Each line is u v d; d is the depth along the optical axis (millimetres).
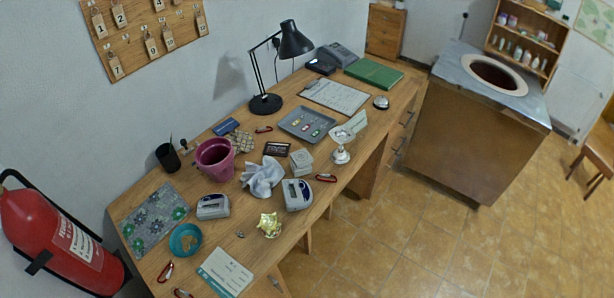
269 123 1093
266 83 1297
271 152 958
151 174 891
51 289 335
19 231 268
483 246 1349
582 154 1447
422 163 1635
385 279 1280
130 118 763
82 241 454
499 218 1480
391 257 1374
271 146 982
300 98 1223
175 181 869
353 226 1538
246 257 673
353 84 1310
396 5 2590
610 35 1129
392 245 1430
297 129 1057
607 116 2320
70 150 595
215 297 582
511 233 1380
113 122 709
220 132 1037
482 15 2125
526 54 1840
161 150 881
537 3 1479
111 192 790
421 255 1365
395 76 1326
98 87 615
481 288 1153
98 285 483
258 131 1058
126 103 727
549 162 1816
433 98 1309
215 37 918
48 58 434
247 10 975
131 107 750
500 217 1484
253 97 1211
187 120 990
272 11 1089
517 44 1993
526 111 998
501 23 1844
